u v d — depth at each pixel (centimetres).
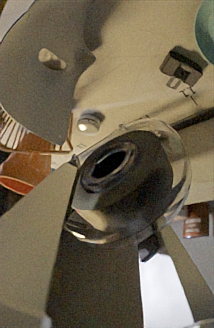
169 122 31.7
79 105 31.3
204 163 26.1
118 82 25.7
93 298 109.2
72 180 7.3
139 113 31.1
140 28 17.3
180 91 24.9
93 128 33.5
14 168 34.2
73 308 116.8
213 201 70.7
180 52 19.1
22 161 36.1
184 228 71.4
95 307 103.2
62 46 17.3
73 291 127.4
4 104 13.9
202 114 28.1
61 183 6.7
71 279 136.6
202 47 16.1
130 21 16.7
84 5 14.6
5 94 13.4
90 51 20.9
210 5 11.8
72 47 18.5
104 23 17.3
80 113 33.3
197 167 27.6
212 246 72.1
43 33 14.2
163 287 5.0
